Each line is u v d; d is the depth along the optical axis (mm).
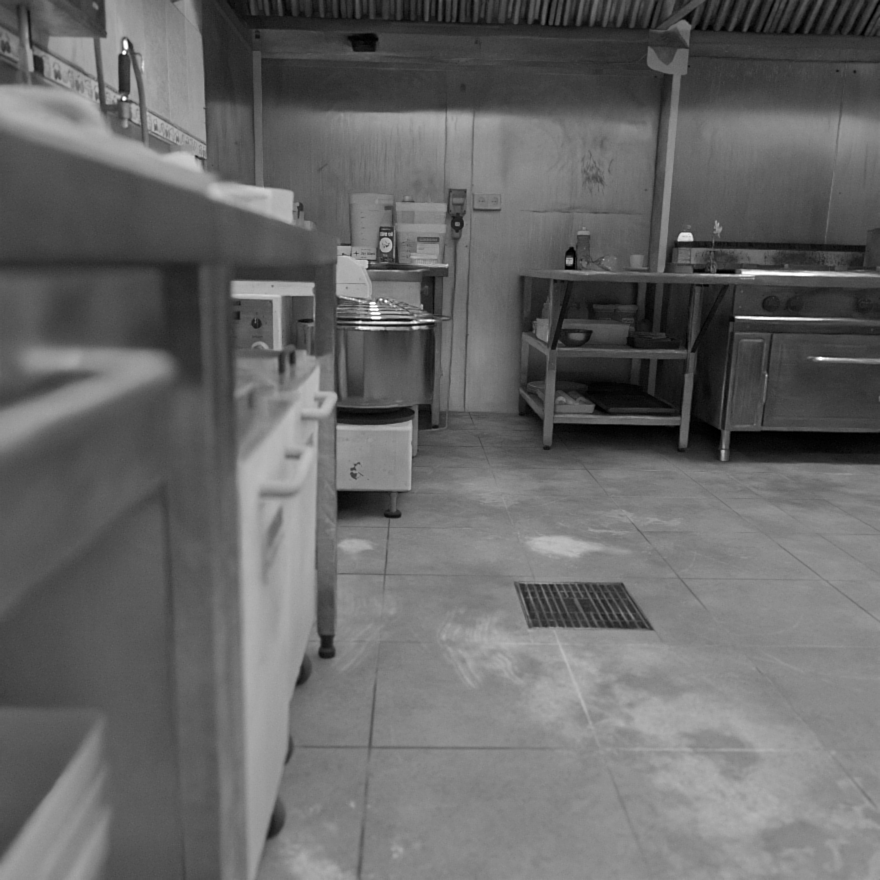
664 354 3725
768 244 4233
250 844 907
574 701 1602
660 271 4414
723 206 4365
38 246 318
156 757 817
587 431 4273
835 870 1164
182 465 615
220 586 649
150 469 467
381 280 3020
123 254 411
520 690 1639
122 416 420
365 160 4440
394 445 2657
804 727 1530
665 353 3724
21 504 312
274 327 2630
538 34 3927
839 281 3417
